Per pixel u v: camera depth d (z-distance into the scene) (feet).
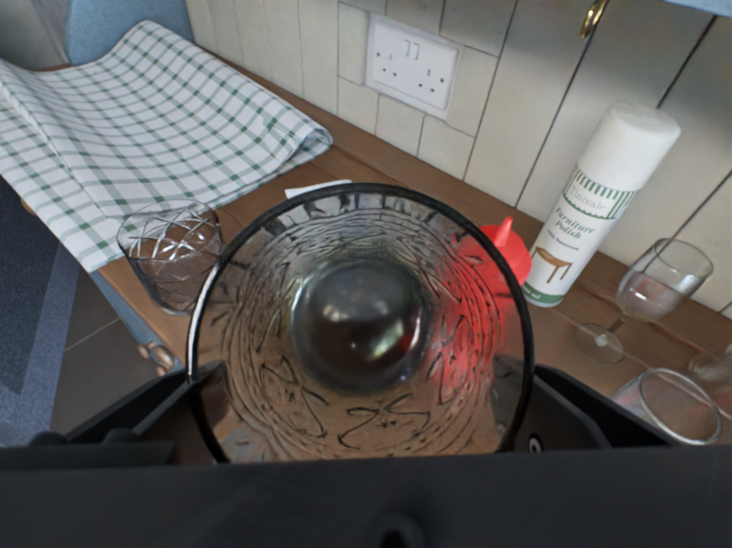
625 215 1.570
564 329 1.421
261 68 2.583
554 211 1.273
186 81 2.238
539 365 0.326
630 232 1.593
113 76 2.355
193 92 2.196
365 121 2.226
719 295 1.502
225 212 1.691
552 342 1.378
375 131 2.227
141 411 0.283
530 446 0.292
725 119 1.218
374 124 2.194
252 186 1.807
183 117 2.110
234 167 1.863
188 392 0.275
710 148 1.280
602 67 1.354
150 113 2.129
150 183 1.657
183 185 1.724
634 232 1.583
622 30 1.265
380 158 2.090
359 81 2.097
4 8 4.811
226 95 2.119
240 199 1.757
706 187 1.344
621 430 0.281
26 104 1.731
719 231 1.389
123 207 1.477
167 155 1.875
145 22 2.529
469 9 1.536
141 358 4.298
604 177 1.073
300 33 2.190
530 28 1.434
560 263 1.317
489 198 1.931
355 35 1.954
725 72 1.162
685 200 1.406
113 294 2.760
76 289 4.836
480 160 1.871
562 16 1.350
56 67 2.477
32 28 5.096
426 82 1.872
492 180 1.887
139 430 0.216
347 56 2.059
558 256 1.304
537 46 1.450
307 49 2.220
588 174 1.106
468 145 1.870
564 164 1.620
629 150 1.001
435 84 1.846
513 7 1.436
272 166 1.882
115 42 2.556
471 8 1.529
